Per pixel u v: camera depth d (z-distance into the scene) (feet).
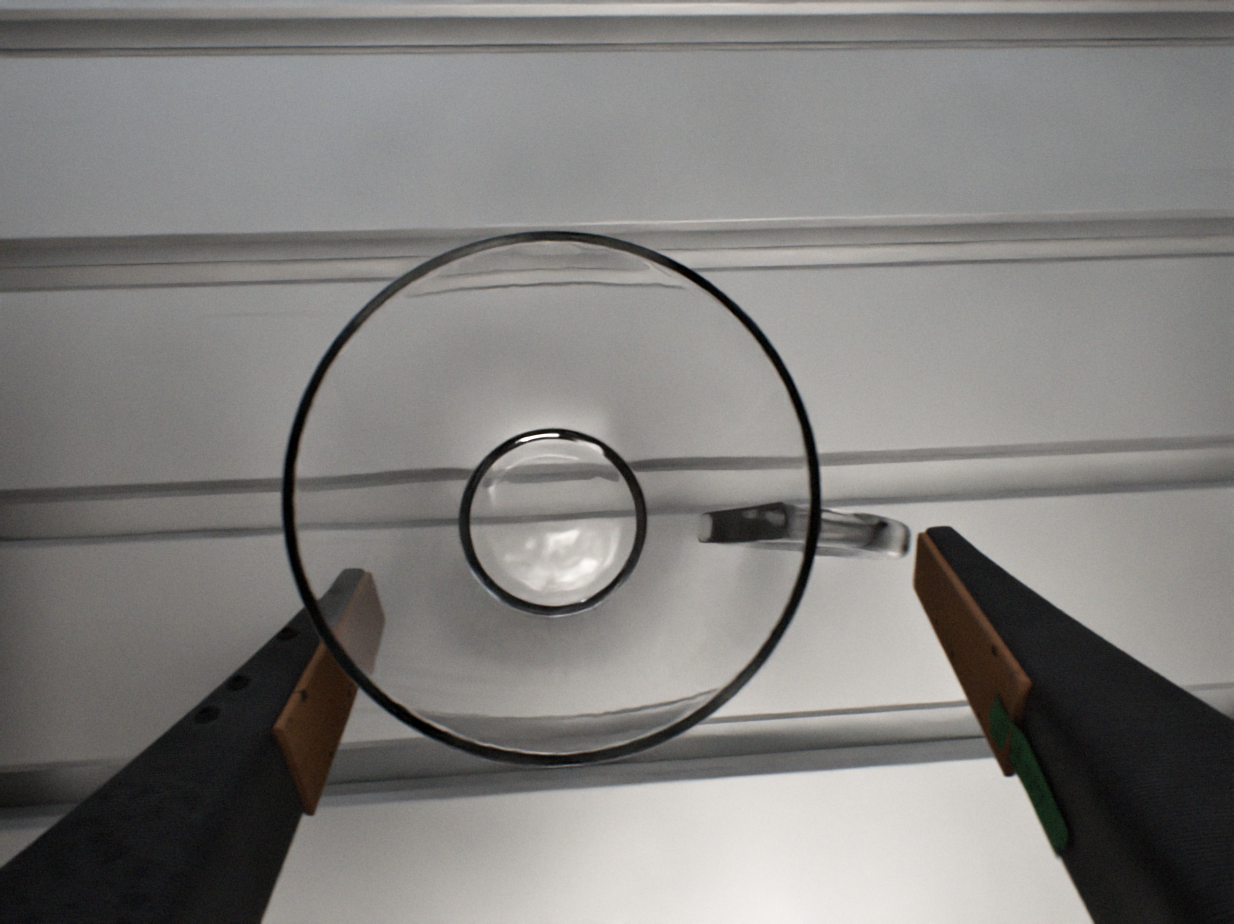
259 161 0.540
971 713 0.554
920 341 0.550
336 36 0.582
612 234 0.555
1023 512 0.536
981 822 0.505
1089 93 0.586
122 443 0.507
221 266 0.568
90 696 0.484
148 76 0.544
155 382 0.514
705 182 0.557
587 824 0.490
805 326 0.546
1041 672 0.275
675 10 0.578
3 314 0.514
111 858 0.241
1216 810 0.218
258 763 0.280
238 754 0.278
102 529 0.536
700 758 0.533
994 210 0.568
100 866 0.239
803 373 0.541
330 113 0.548
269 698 0.304
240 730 0.288
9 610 0.488
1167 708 0.253
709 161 0.560
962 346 0.551
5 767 0.477
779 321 0.546
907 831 0.501
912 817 0.503
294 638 0.339
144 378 0.514
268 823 0.282
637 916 0.484
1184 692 0.260
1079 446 0.549
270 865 0.281
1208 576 0.538
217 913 0.247
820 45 0.622
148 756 0.281
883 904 0.494
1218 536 0.542
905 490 0.574
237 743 0.283
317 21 0.566
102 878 0.235
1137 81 0.590
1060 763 0.257
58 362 0.512
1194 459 0.591
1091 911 0.246
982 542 0.532
